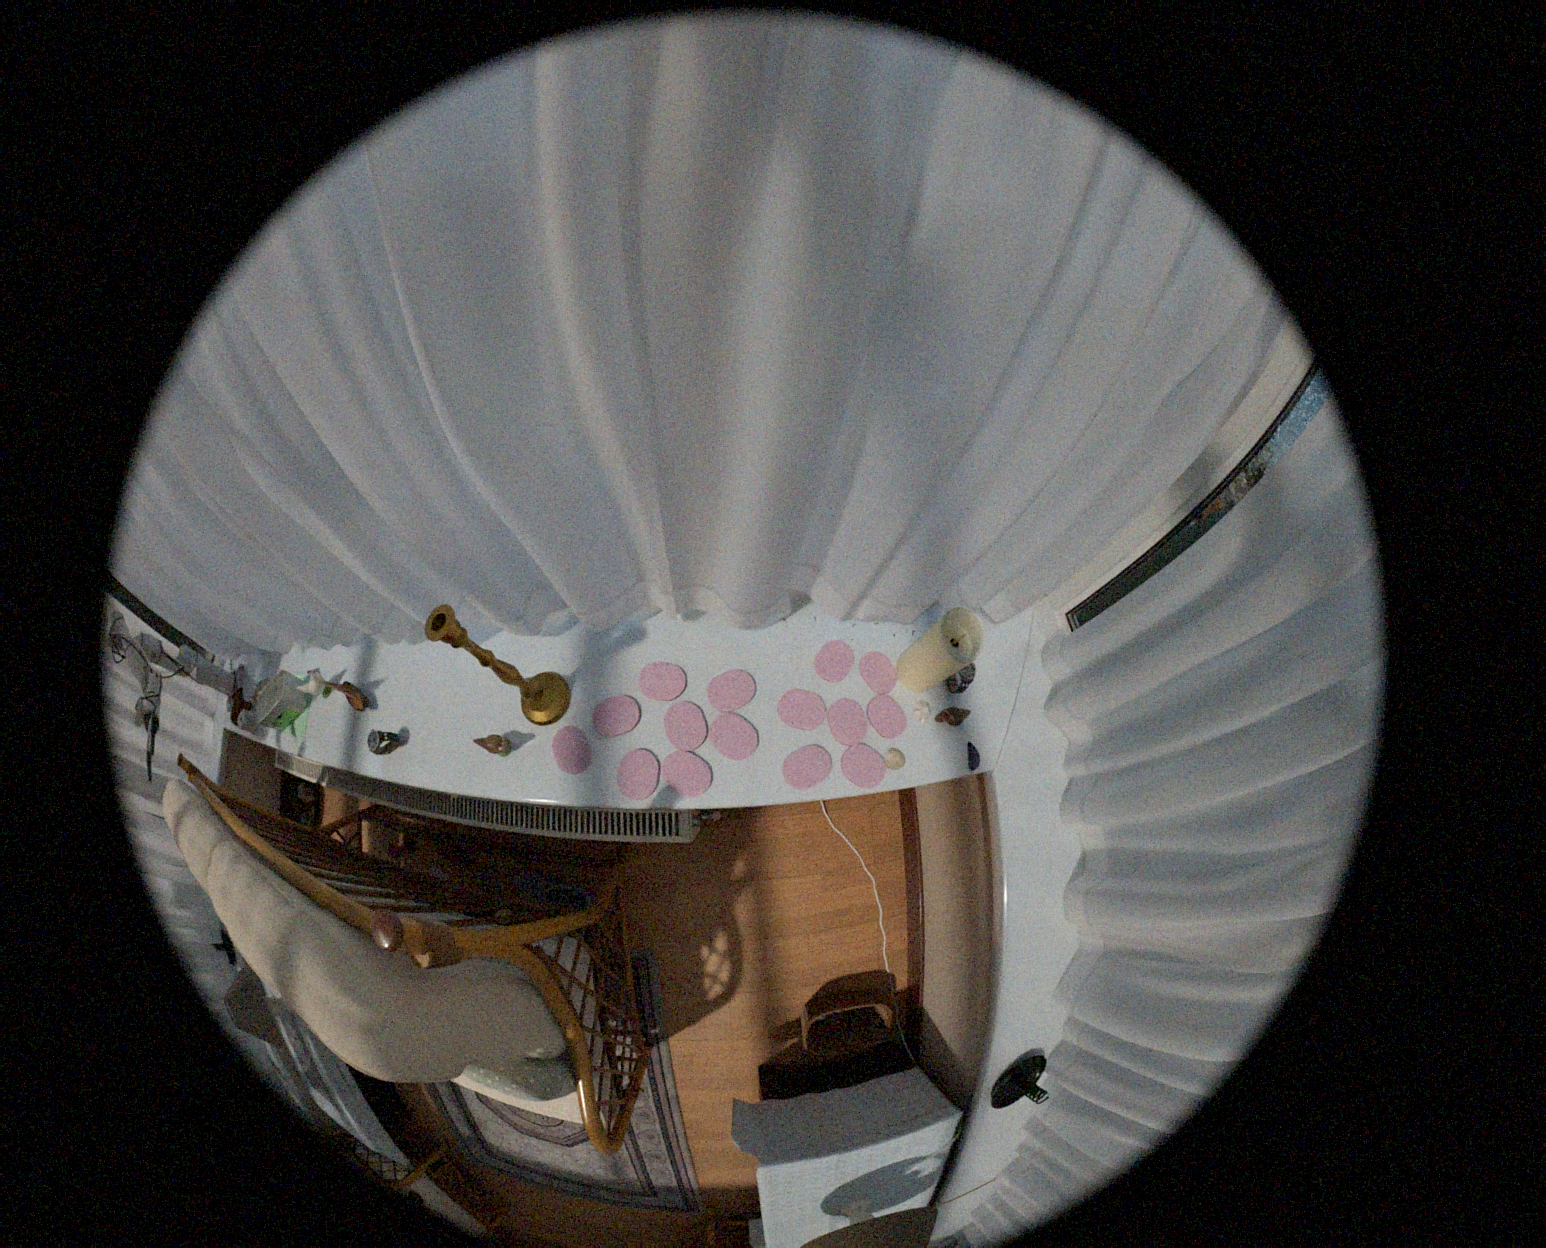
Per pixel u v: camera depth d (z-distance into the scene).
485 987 0.253
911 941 0.847
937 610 0.731
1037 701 0.663
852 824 1.026
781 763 0.594
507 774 0.549
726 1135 0.514
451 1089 0.390
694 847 0.978
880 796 1.063
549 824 0.641
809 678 0.654
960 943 0.639
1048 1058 0.295
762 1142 0.325
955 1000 0.577
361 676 0.580
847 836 1.011
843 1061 0.649
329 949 0.100
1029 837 0.547
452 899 0.450
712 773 0.581
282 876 0.144
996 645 0.709
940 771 0.599
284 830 0.327
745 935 0.880
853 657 0.666
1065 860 0.523
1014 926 0.474
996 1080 0.298
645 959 0.822
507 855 0.812
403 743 0.540
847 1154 0.249
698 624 0.682
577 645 0.651
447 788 0.522
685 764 0.576
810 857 0.983
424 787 0.517
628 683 0.630
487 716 0.584
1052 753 0.618
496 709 0.591
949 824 0.793
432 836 0.791
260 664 0.530
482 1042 0.188
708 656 0.659
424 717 0.567
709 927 0.885
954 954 0.649
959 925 0.664
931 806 0.888
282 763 0.520
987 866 0.618
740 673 0.641
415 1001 0.136
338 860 0.376
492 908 0.476
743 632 0.681
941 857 0.806
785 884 0.949
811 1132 0.346
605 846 0.957
